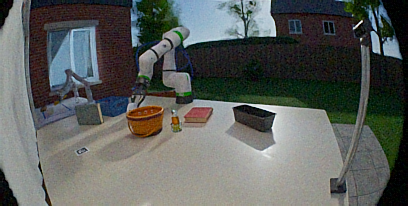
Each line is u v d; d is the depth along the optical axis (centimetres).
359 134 24.5
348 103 308.9
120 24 411.3
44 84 248.6
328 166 39.9
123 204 36.1
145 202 37.8
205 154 61.5
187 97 137.7
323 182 34.1
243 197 37.6
